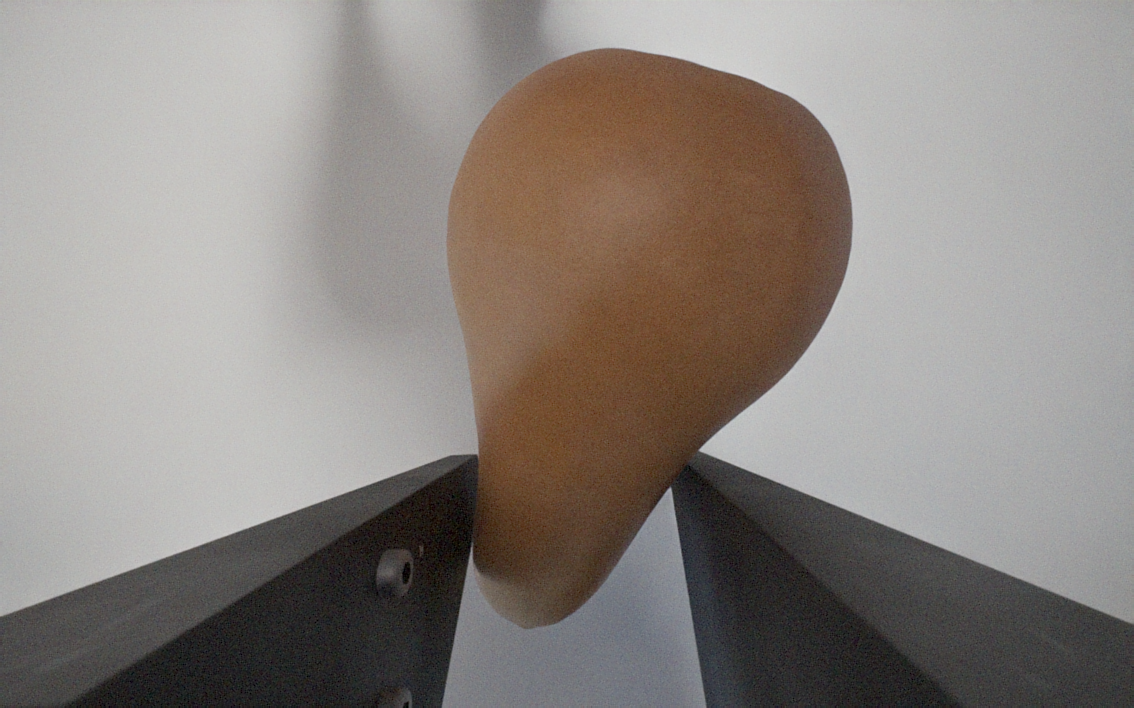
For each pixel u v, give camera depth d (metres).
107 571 0.208
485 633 0.205
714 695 0.081
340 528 0.060
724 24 0.171
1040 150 0.173
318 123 0.181
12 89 0.183
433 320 0.189
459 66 0.177
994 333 0.182
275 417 0.196
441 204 0.183
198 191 0.186
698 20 0.172
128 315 0.193
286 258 0.188
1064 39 0.168
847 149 0.175
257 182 0.184
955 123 0.173
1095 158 0.173
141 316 0.193
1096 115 0.171
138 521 0.204
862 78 0.172
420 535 0.081
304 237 0.187
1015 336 0.182
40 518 0.206
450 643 0.096
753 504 0.067
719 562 0.075
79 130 0.184
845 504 0.192
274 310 0.191
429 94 0.178
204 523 0.203
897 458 0.189
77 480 0.203
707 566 0.083
